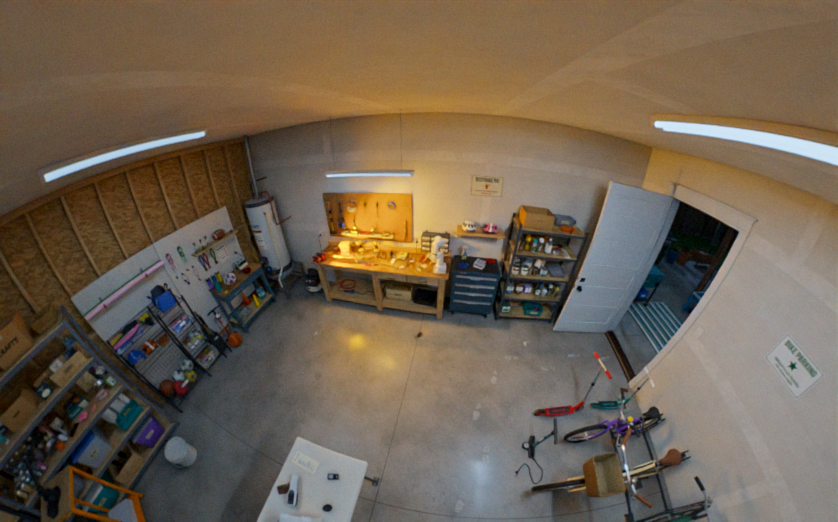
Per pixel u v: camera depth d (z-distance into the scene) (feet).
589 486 2.760
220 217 9.196
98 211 3.340
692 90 0.964
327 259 11.227
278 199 11.850
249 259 11.840
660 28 0.529
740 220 2.821
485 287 10.247
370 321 11.343
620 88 1.762
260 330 10.145
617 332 9.582
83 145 0.997
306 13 0.887
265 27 0.910
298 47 1.369
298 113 5.551
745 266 2.653
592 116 4.153
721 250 8.415
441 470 5.266
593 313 9.299
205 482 3.394
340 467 3.553
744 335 2.354
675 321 9.266
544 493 4.131
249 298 11.398
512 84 2.870
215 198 8.810
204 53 0.913
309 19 0.968
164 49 0.616
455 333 10.660
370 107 6.287
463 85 3.321
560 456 5.099
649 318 9.983
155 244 5.775
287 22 0.933
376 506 4.180
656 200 6.028
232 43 0.952
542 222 8.490
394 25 1.228
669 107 1.645
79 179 2.287
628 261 7.580
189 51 0.792
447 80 3.030
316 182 10.880
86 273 2.964
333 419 6.704
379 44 1.583
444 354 9.576
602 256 7.829
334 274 13.918
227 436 5.146
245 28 0.835
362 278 13.593
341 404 7.288
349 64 2.073
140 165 4.639
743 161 1.959
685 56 0.621
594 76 1.692
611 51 1.044
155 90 1.041
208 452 4.349
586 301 9.064
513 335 10.345
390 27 1.258
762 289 2.025
